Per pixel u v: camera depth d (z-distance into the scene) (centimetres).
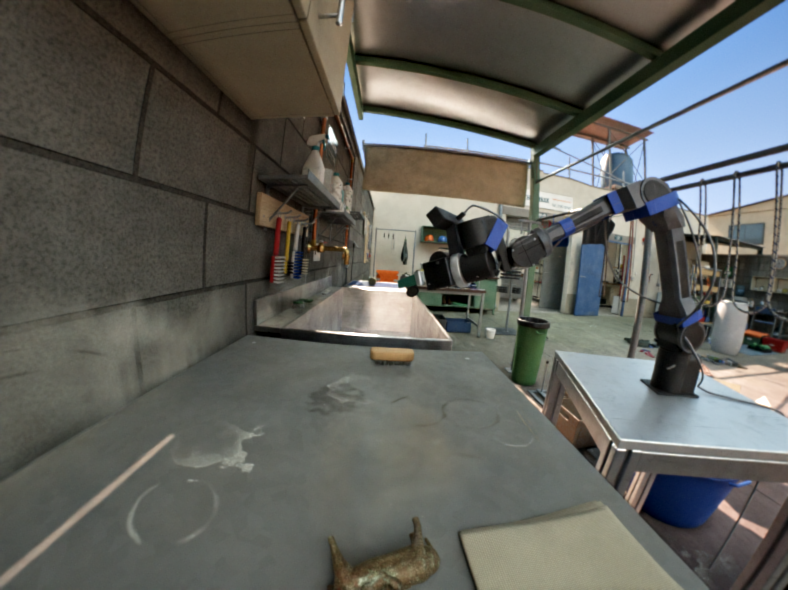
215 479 22.4
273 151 82.9
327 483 24.7
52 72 17.8
